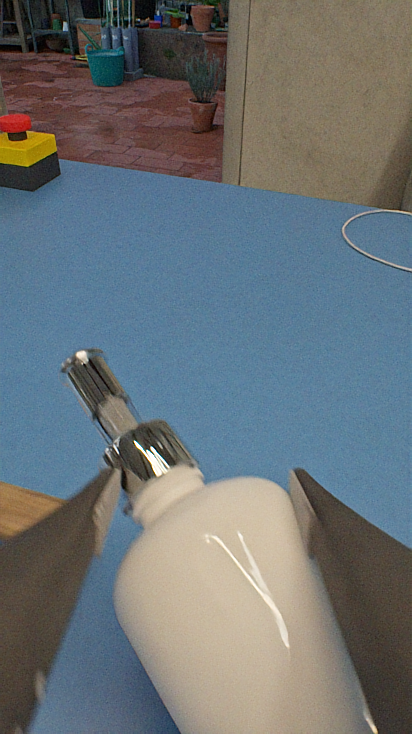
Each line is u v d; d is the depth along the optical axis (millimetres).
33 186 642
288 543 122
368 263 525
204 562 116
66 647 237
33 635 75
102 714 216
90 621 246
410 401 370
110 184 670
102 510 118
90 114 3577
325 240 562
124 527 286
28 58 5161
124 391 166
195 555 116
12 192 643
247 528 121
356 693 104
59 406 357
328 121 1330
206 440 337
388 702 66
